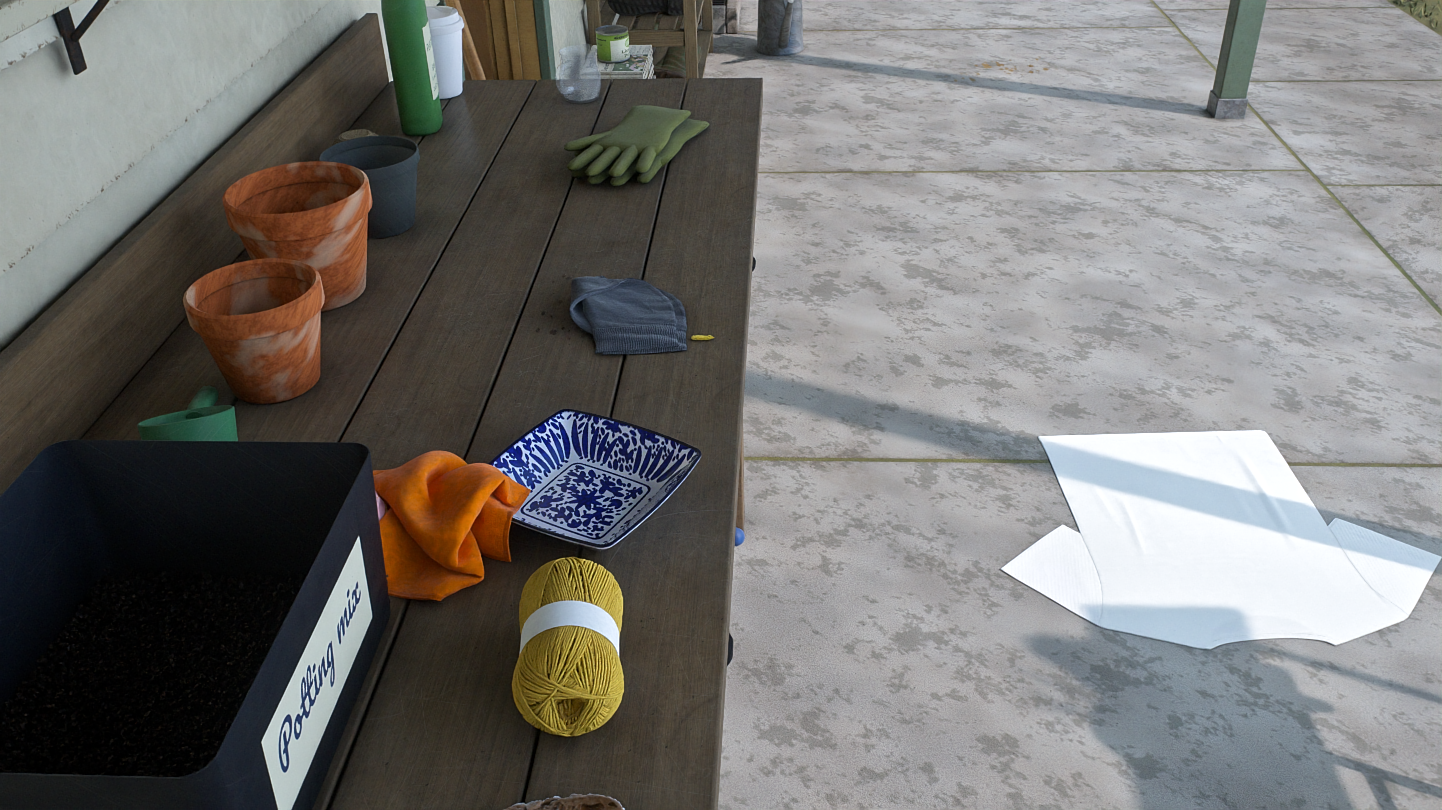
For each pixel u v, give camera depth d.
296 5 1.696
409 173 1.459
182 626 0.875
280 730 0.700
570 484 1.043
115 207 1.260
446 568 0.954
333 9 1.859
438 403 1.168
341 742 0.815
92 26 1.219
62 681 0.818
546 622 0.813
